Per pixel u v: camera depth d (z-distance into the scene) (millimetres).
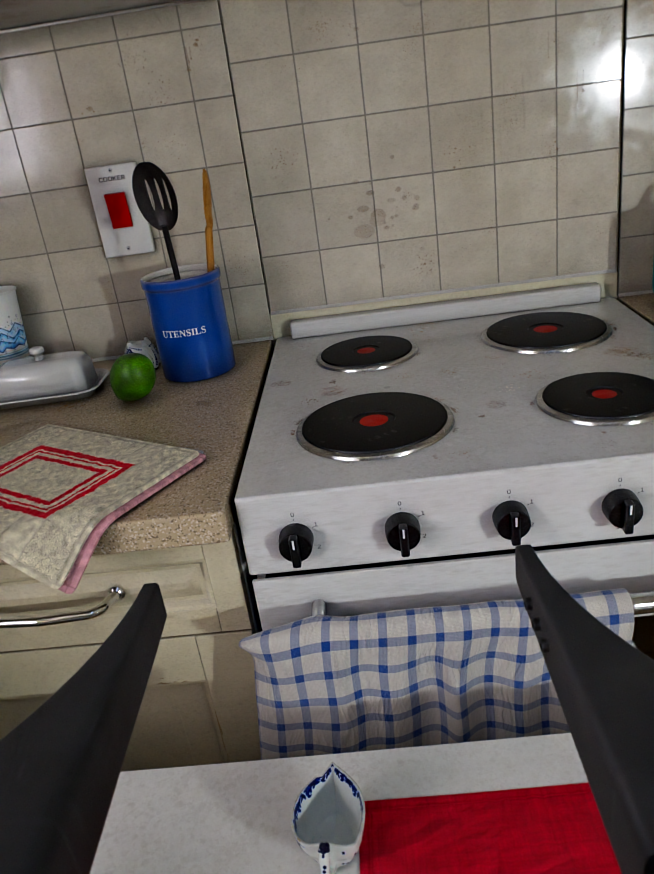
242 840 622
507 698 797
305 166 1191
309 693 793
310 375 1105
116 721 140
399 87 1140
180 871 603
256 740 950
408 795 640
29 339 1323
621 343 1054
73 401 1148
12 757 126
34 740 129
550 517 781
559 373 980
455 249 1243
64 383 1144
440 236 1234
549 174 1190
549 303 1253
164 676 908
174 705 931
